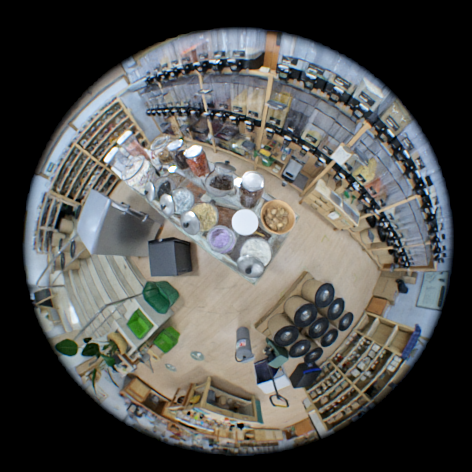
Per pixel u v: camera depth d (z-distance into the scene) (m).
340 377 0.978
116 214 0.942
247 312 1.807
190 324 1.772
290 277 1.871
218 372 1.629
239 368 1.649
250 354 1.160
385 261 1.506
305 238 1.943
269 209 0.617
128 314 1.261
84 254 1.195
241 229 0.570
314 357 1.180
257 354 1.698
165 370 1.586
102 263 1.523
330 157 0.961
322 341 1.211
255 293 1.844
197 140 1.982
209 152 2.148
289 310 1.469
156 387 1.440
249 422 0.644
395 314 0.973
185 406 0.824
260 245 0.571
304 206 2.010
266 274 1.879
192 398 1.035
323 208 1.651
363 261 1.887
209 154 2.141
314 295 1.317
